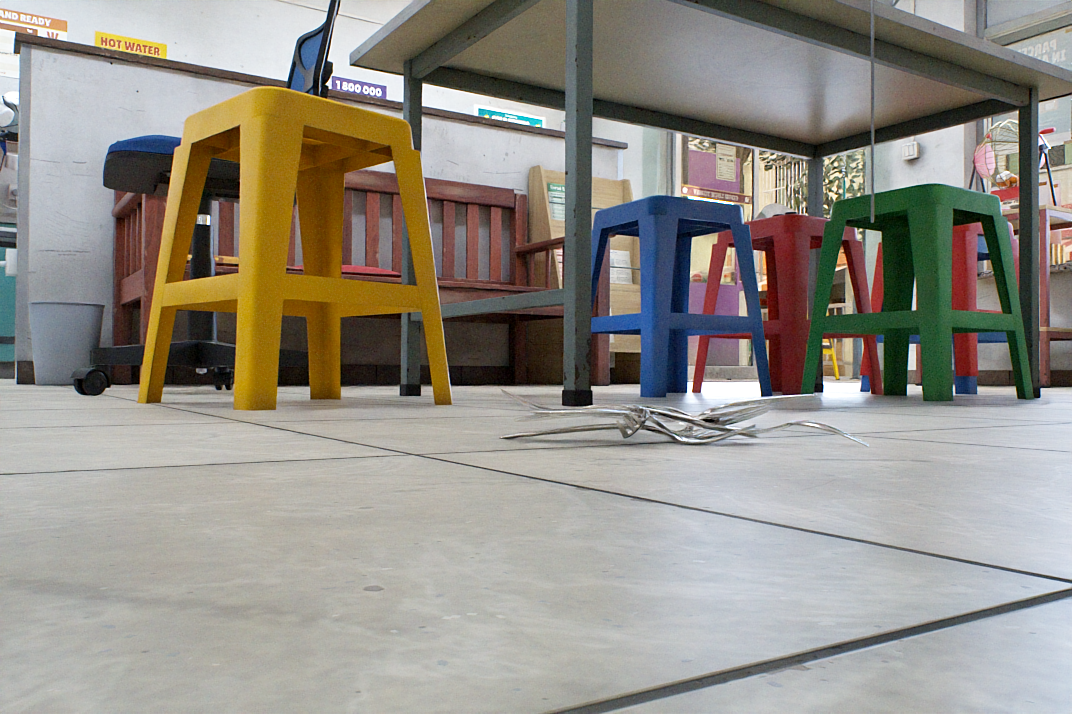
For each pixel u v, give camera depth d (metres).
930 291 1.806
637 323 1.975
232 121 1.277
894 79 2.010
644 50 1.839
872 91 1.590
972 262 2.470
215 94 3.396
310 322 1.613
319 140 1.354
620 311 4.135
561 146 4.250
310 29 6.260
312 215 1.596
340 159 1.558
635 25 1.707
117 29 5.594
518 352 4.009
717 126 2.379
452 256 3.858
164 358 1.426
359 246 3.700
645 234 1.985
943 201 1.837
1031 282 2.051
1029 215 2.056
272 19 6.117
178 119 3.323
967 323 1.839
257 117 1.227
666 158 6.890
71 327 2.882
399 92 6.619
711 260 2.407
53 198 3.100
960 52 1.839
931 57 1.861
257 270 1.188
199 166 1.439
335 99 3.651
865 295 2.323
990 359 4.588
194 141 1.356
